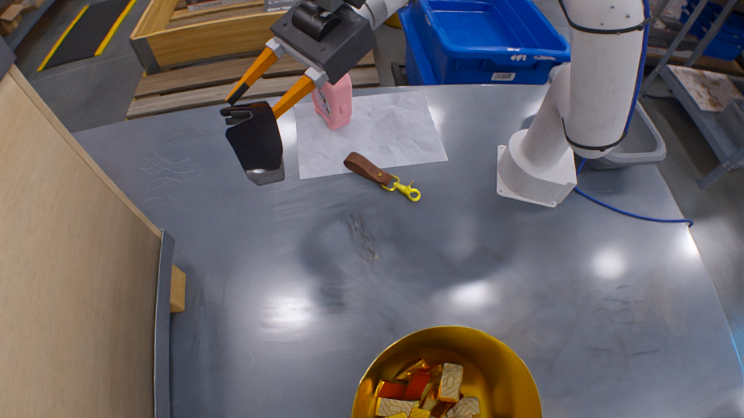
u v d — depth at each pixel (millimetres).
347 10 372
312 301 563
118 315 354
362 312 558
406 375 479
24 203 228
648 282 589
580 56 318
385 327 547
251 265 589
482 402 458
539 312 562
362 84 1507
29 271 226
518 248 620
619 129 383
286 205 648
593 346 531
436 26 951
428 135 742
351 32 364
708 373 493
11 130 214
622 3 254
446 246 619
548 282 589
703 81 1610
